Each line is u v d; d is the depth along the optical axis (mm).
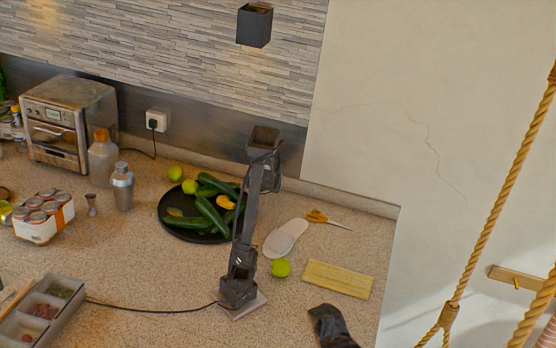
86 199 1897
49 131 2009
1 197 1956
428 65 1774
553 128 1755
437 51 1740
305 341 1565
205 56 1994
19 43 2250
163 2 1932
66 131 2021
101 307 1588
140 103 2234
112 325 1536
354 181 2115
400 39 1757
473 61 1721
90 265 1730
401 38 1754
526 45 1645
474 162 1909
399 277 2310
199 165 2300
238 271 1652
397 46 1772
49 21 2133
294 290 1737
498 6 1610
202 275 1748
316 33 1805
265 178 1854
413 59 1779
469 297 2247
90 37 2113
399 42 1763
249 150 1483
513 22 1621
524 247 2033
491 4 1613
